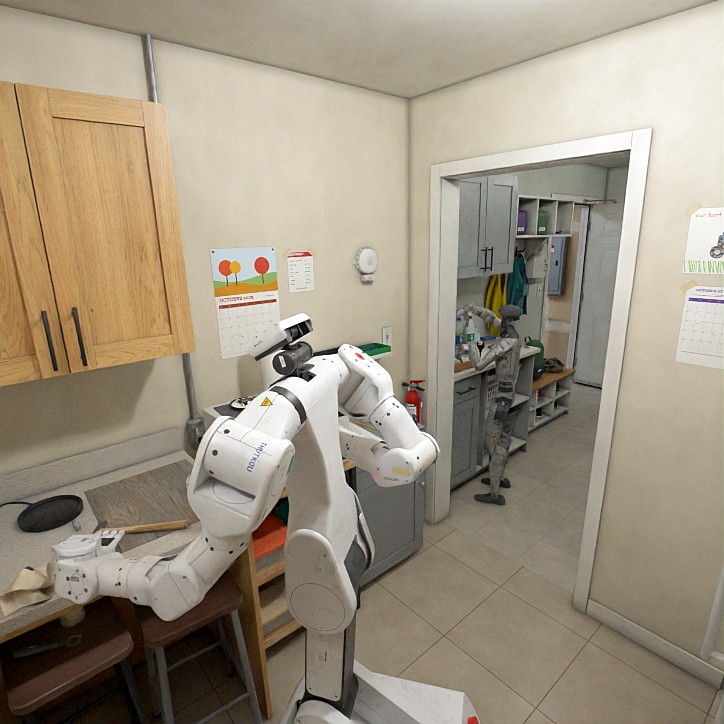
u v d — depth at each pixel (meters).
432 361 2.541
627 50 1.554
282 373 0.896
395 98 2.264
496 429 2.857
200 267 1.795
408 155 2.394
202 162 1.721
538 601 2.190
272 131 1.878
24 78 1.333
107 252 1.299
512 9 1.400
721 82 1.381
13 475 1.497
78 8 1.306
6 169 1.109
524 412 3.643
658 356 1.676
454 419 2.936
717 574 1.658
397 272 2.507
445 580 2.348
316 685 1.110
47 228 1.188
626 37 1.548
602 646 1.931
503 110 1.948
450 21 1.475
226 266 1.862
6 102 1.083
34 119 1.125
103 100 1.212
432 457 1.111
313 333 2.216
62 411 1.575
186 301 1.467
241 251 1.892
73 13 1.333
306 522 0.953
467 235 3.056
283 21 1.445
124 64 1.492
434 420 2.620
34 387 1.506
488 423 2.868
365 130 2.183
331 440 0.974
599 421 1.882
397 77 1.992
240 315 1.945
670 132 1.510
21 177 1.131
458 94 2.099
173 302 1.441
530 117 1.865
